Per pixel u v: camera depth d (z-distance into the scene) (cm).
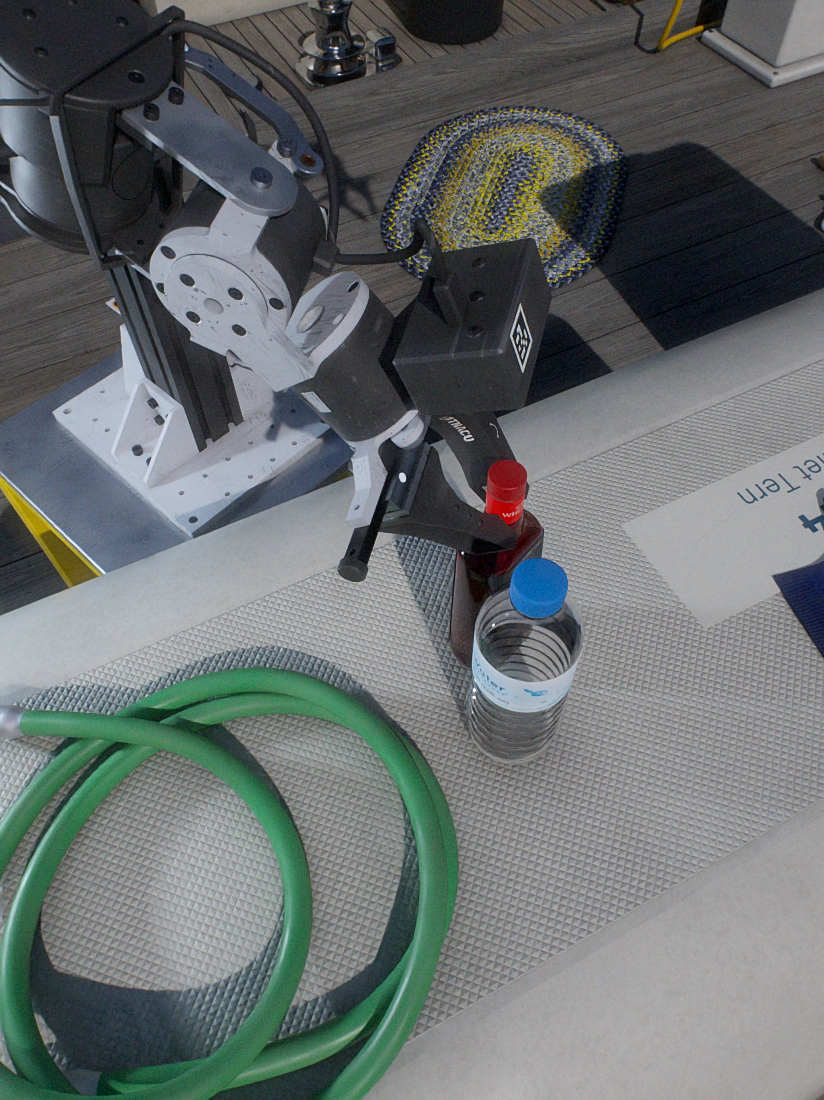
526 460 66.0
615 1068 43.3
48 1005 44.6
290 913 45.5
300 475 84.4
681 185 192.4
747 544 60.5
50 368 162.2
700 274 174.3
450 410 33.6
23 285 176.7
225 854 48.9
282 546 62.0
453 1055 43.2
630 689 54.3
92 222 34.2
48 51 29.0
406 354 32.0
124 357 82.5
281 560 61.1
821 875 48.1
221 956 45.8
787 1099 46.5
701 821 49.4
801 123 206.3
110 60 29.3
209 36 31.8
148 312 70.3
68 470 85.4
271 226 31.1
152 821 50.1
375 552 60.8
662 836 49.0
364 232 184.8
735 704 53.6
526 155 199.6
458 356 30.9
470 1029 43.7
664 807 49.9
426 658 55.9
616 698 54.0
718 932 46.4
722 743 52.1
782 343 73.2
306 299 37.6
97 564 78.7
